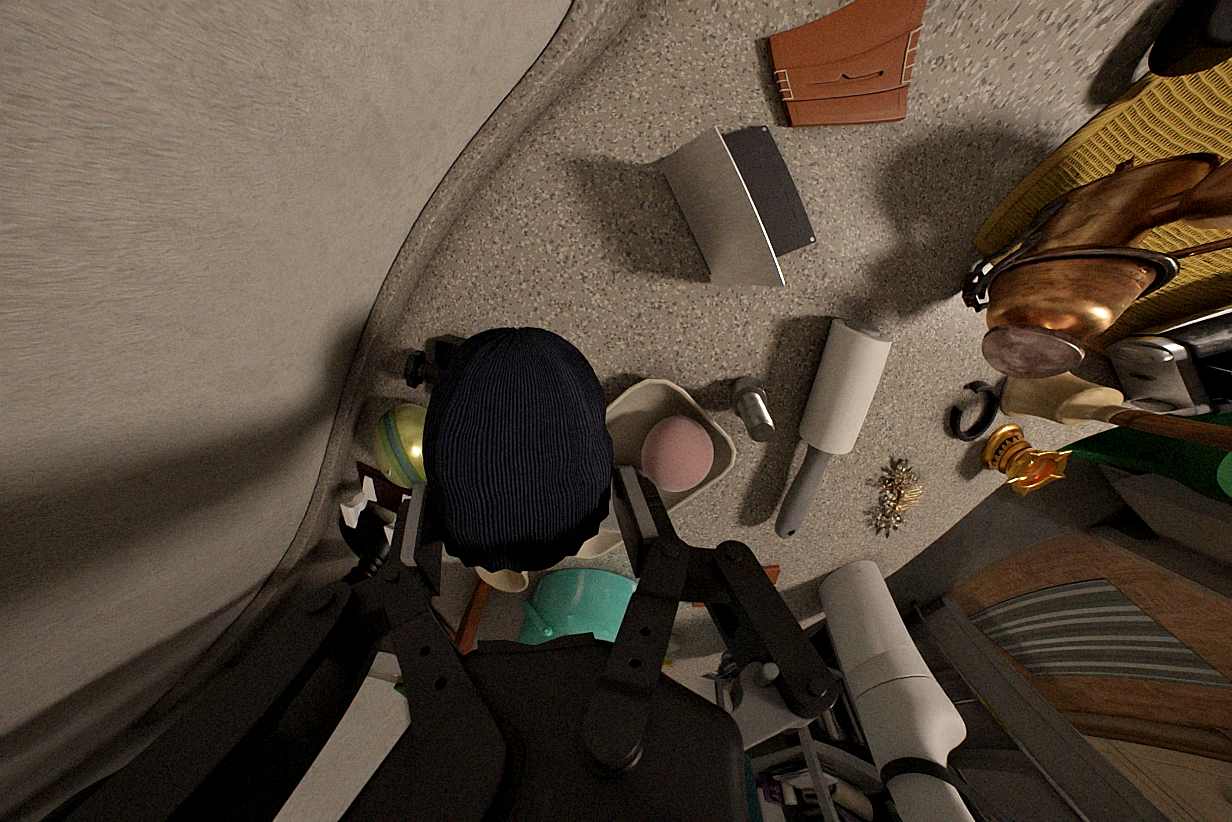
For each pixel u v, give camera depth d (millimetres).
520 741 57
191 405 159
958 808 230
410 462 281
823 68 202
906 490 390
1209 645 2194
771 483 377
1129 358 292
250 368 164
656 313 302
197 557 270
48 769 480
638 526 117
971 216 253
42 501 164
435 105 147
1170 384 299
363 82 118
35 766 442
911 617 2143
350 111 120
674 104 228
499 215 264
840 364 276
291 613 71
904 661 301
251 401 180
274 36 102
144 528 209
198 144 105
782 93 213
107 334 125
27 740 369
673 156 222
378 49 116
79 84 94
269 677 63
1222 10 204
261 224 123
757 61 209
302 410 230
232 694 62
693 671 576
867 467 372
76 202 104
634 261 284
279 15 101
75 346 125
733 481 375
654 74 216
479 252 276
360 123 125
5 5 88
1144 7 211
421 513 108
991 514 1707
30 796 525
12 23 89
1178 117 232
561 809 51
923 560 1842
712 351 316
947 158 234
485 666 70
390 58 120
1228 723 2591
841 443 295
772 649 81
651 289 293
